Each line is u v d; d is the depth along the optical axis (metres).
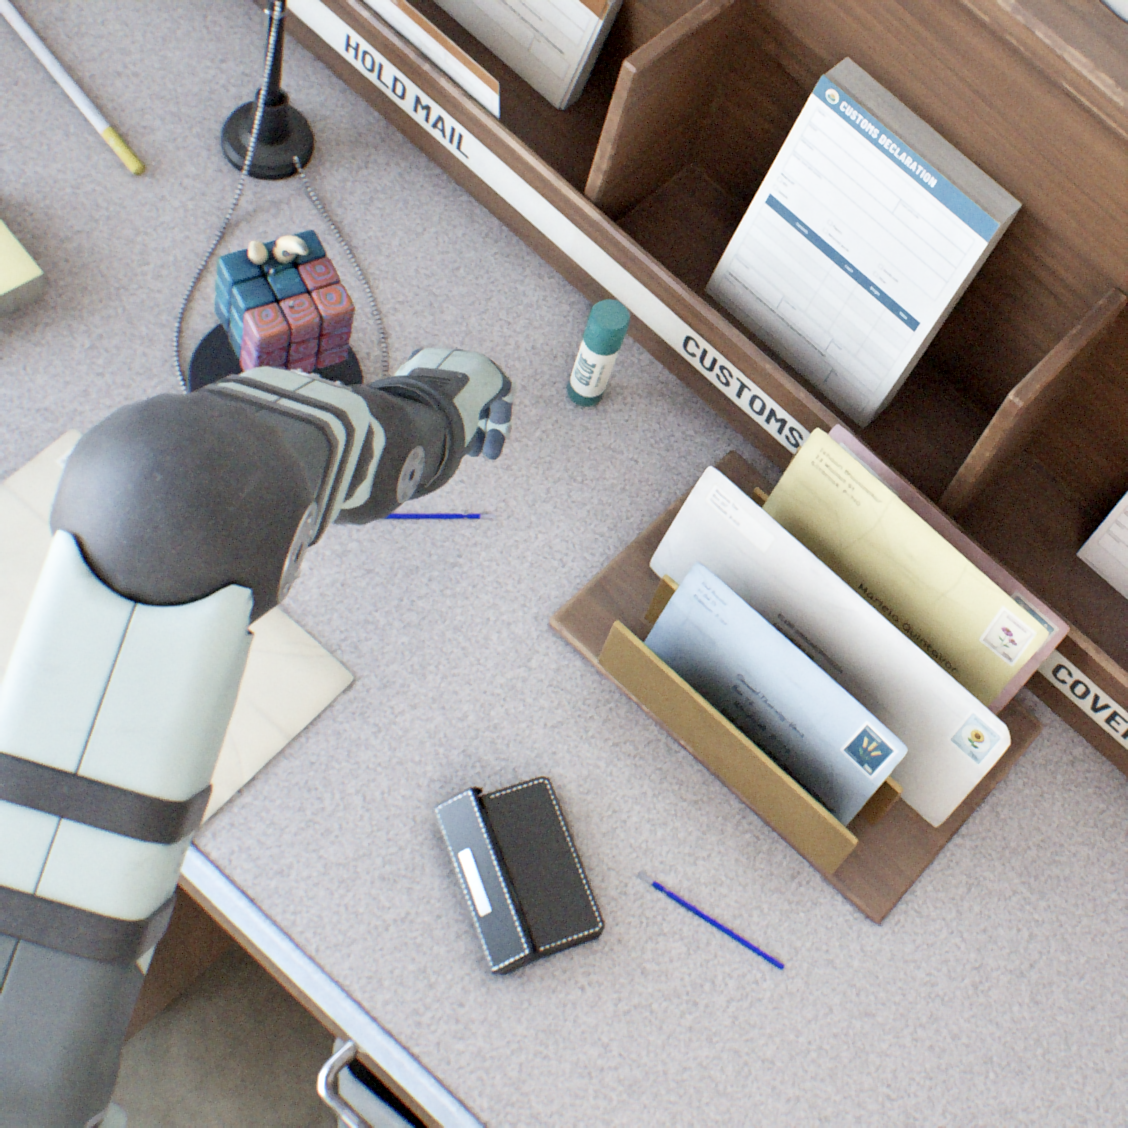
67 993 0.753
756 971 1.267
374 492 1.072
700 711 1.276
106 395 1.331
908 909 1.312
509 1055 1.203
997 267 1.373
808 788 1.314
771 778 1.270
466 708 1.296
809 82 1.380
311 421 0.894
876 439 1.438
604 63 1.505
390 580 1.323
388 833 1.246
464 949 1.225
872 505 1.304
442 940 1.224
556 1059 1.209
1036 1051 1.291
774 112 1.421
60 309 1.351
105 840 0.758
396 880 1.234
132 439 0.769
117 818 0.757
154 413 0.780
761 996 1.260
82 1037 0.755
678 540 1.340
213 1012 2.087
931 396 1.468
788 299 1.422
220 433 0.777
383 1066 1.216
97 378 1.335
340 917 1.215
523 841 1.253
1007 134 1.295
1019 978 1.311
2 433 1.300
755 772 1.279
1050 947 1.326
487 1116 1.184
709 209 1.493
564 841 1.260
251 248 1.254
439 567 1.337
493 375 1.234
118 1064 0.794
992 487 1.445
